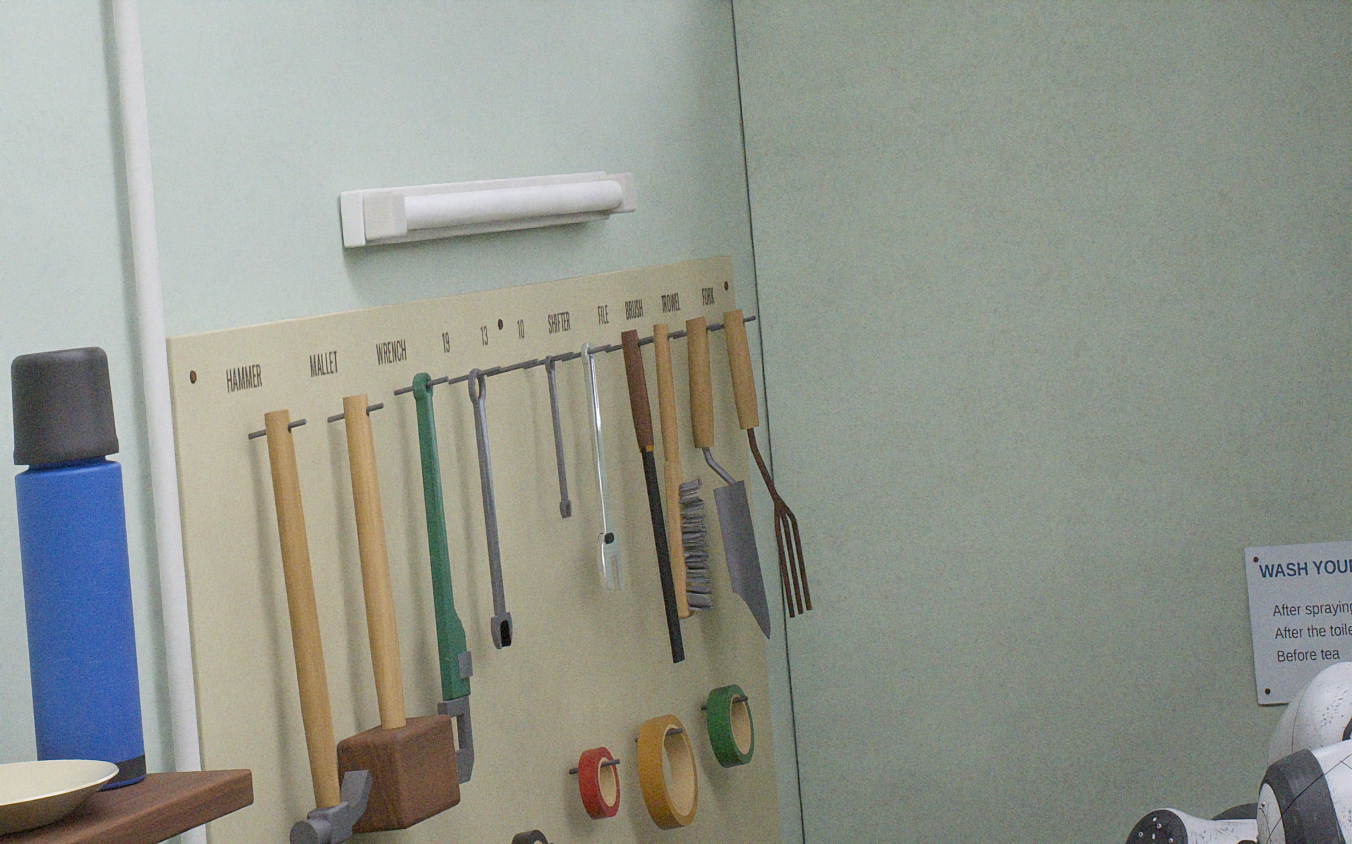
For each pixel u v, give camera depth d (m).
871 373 4.105
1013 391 4.032
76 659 2.441
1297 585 3.893
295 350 3.035
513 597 3.409
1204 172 3.933
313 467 3.047
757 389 4.145
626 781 3.629
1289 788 2.776
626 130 3.834
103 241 2.791
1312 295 3.884
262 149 3.051
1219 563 3.934
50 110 2.734
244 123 3.025
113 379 2.787
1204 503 3.940
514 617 3.407
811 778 4.146
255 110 3.046
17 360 2.466
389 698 3.048
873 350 4.103
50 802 2.280
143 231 2.801
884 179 4.094
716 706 3.803
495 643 3.282
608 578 3.532
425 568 3.234
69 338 2.731
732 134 4.141
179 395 2.843
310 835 2.882
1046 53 4.008
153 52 2.890
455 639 3.185
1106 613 3.990
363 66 3.249
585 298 3.638
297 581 2.921
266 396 2.979
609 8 3.819
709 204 4.051
